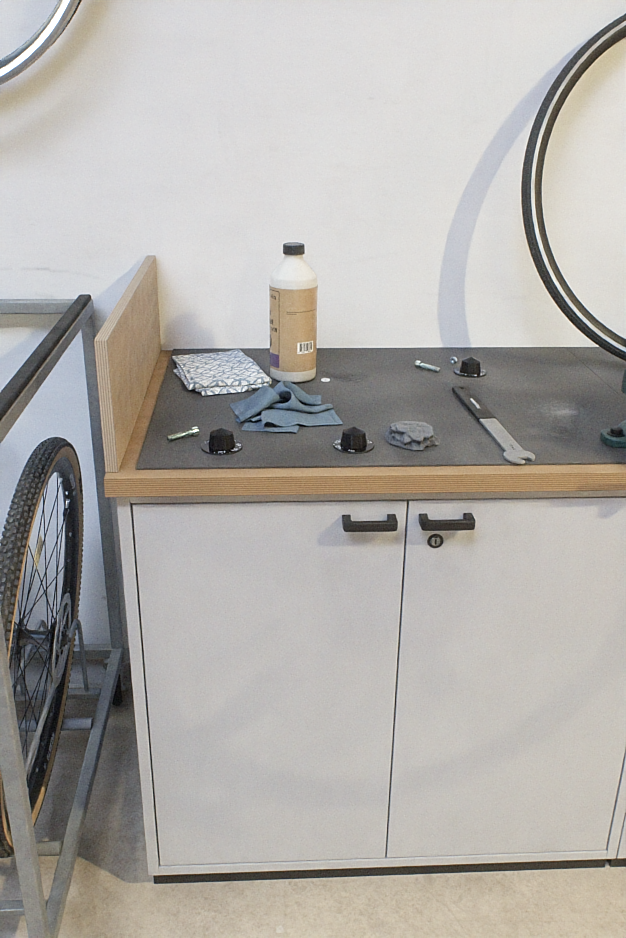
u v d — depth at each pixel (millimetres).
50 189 1688
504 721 1478
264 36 1602
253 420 1424
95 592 2048
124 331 1331
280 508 1296
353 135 1678
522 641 1415
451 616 1388
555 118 1603
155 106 1639
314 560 1335
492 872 1649
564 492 1310
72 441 1896
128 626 1362
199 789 1502
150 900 1585
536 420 1458
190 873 1577
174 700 1424
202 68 1618
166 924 1541
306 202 1723
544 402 1540
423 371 1696
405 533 1338
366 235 1755
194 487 1252
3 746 1169
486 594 1375
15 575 1233
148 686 1411
